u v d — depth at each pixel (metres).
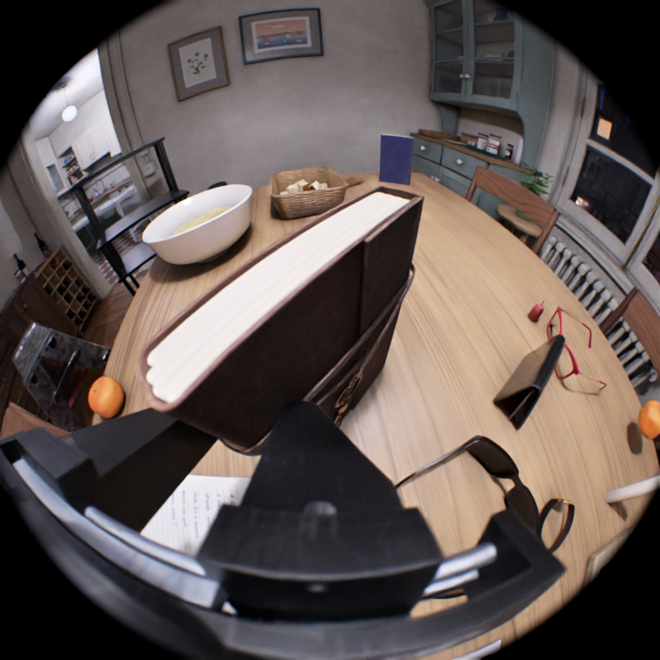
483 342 0.277
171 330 0.061
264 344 0.063
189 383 0.050
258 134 1.136
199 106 0.853
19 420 0.110
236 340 0.055
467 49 0.469
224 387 0.056
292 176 0.627
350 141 1.300
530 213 0.484
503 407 0.216
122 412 0.230
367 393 0.247
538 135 0.593
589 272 0.596
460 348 0.274
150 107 0.708
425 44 0.662
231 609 0.091
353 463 0.053
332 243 0.084
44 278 0.874
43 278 0.867
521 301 0.321
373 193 0.119
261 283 0.072
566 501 0.105
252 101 0.940
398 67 0.845
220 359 0.051
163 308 0.359
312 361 0.095
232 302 0.067
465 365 0.258
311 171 0.628
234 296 0.069
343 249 0.077
